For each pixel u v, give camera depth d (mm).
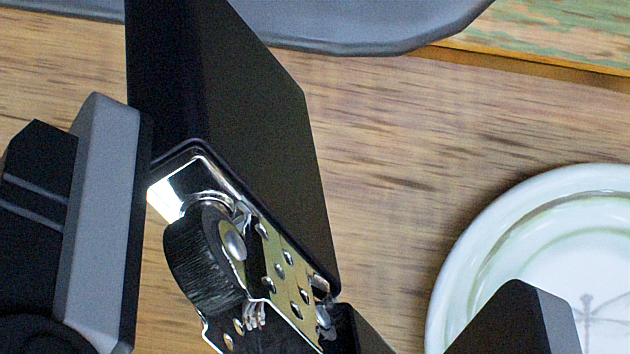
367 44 381
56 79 392
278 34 379
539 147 401
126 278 126
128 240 130
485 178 401
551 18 399
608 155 402
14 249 127
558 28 399
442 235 401
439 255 402
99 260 126
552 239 393
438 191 400
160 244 397
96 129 140
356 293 401
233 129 157
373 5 380
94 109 143
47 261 128
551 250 394
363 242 400
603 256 395
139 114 146
